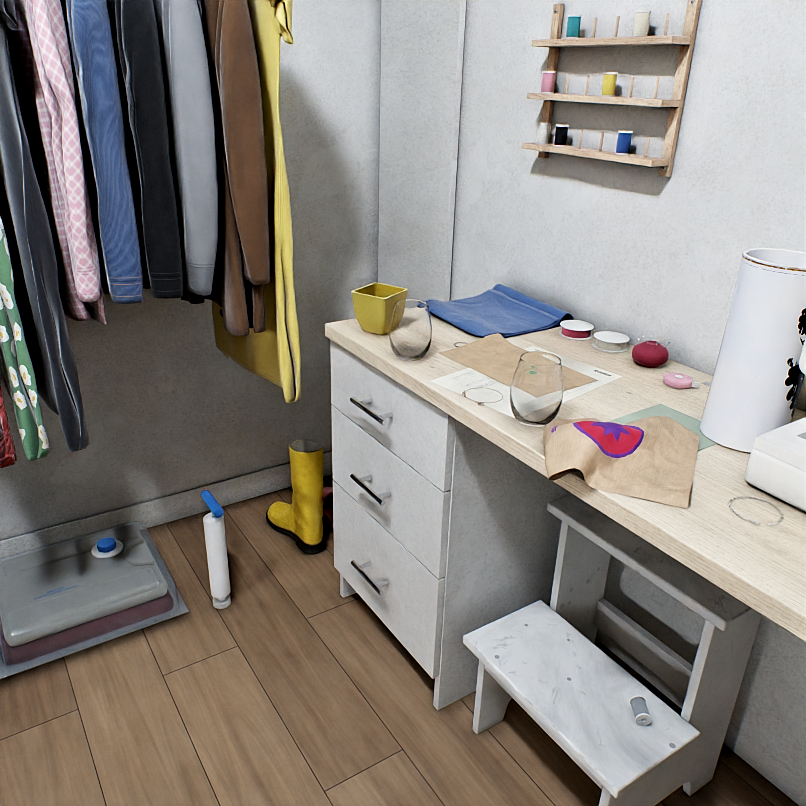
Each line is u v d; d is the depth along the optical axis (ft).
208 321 6.615
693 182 4.255
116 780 4.538
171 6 4.004
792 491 3.010
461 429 4.184
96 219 4.408
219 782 4.545
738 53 3.869
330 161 6.694
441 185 6.208
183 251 4.726
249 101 4.407
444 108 5.956
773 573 2.636
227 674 5.358
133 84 4.037
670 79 4.241
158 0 4.270
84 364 6.144
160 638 5.677
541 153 5.175
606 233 4.885
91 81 3.923
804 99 3.635
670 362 4.595
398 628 5.230
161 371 6.544
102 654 5.506
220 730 4.903
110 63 3.933
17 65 4.530
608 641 5.681
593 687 4.280
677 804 4.493
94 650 5.542
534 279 5.576
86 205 4.205
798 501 2.997
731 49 3.897
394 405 4.592
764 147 3.857
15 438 6.056
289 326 5.246
